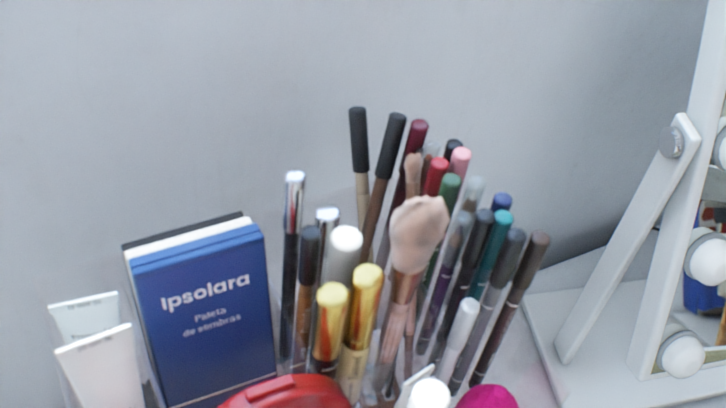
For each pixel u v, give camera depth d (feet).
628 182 2.698
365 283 1.160
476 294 1.341
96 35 1.340
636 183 2.734
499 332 1.353
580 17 1.893
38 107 1.395
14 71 1.315
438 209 1.106
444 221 1.121
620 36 2.026
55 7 1.261
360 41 1.635
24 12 1.241
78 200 1.614
